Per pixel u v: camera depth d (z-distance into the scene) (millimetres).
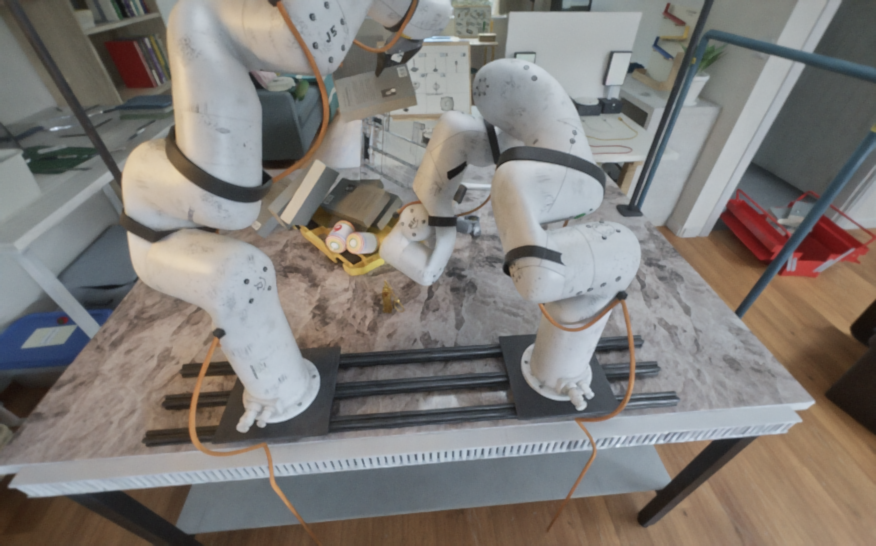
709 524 1193
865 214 2443
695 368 729
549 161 489
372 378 706
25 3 1596
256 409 591
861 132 2477
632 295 884
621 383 702
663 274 943
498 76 543
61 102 1849
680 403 671
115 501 756
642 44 2670
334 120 4044
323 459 595
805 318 1877
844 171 827
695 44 865
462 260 980
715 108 2016
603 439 634
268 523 987
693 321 822
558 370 618
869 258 2257
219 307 445
